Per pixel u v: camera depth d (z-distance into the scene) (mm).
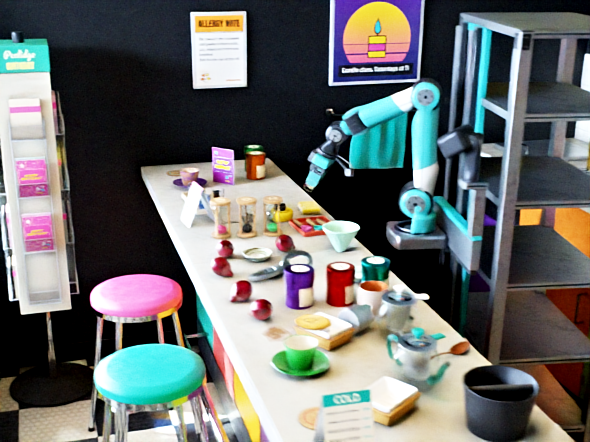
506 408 1674
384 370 1998
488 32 2497
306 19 3711
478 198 2461
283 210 3020
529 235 2924
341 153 3980
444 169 4173
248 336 2160
